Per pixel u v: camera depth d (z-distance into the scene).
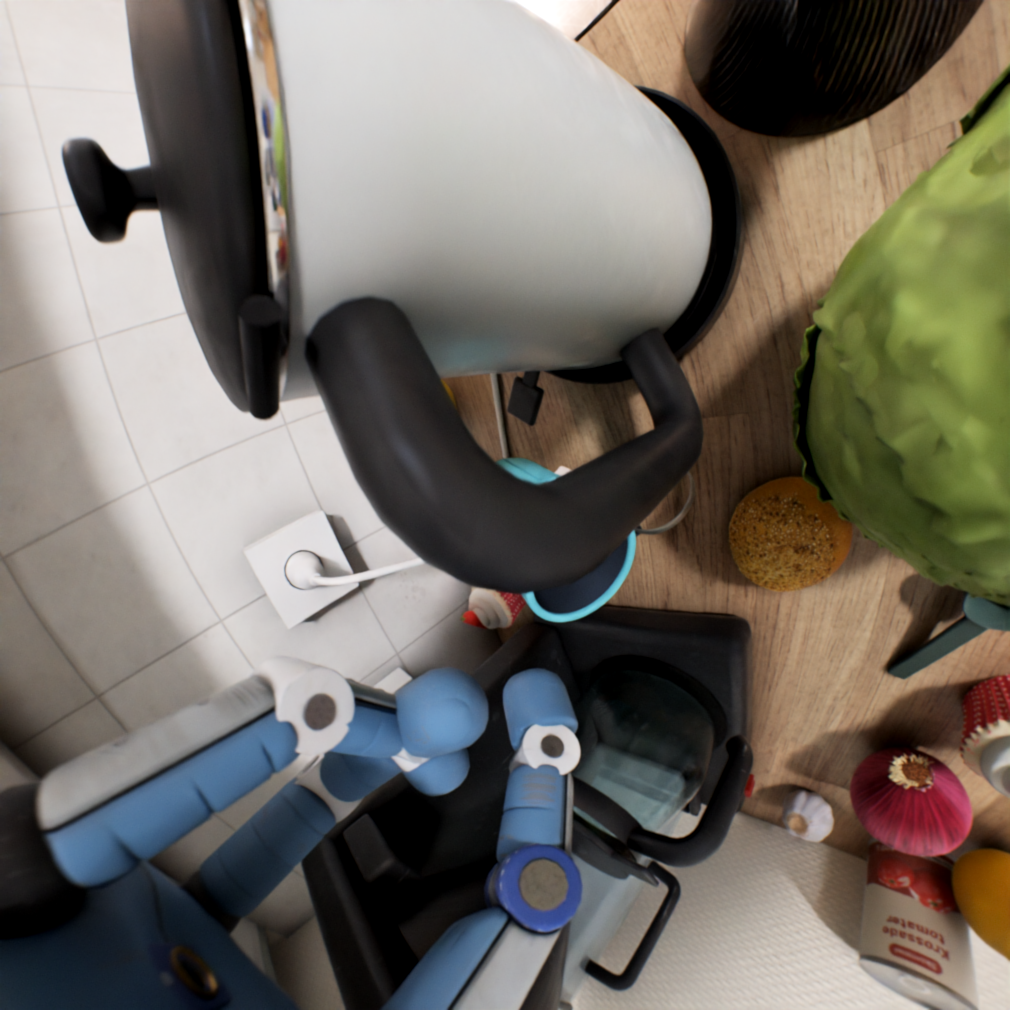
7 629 0.146
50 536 0.174
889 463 0.055
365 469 0.056
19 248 0.128
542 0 0.094
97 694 0.192
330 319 0.054
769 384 0.144
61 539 0.180
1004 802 0.084
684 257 0.102
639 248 0.085
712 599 0.228
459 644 0.467
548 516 0.062
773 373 0.140
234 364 0.056
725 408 0.169
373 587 0.385
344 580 0.243
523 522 0.059
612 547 0.074
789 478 0.147
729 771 0.150
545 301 0.084
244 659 0.289
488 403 0.310
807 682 0.185
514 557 0.059
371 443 0.054
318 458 0.340
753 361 0.145
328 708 0.057
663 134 0.070
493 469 0.060
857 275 0.052
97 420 0.196
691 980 0.161
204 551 0.267
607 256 0.080
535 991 0.092
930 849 0.084
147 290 0.208
